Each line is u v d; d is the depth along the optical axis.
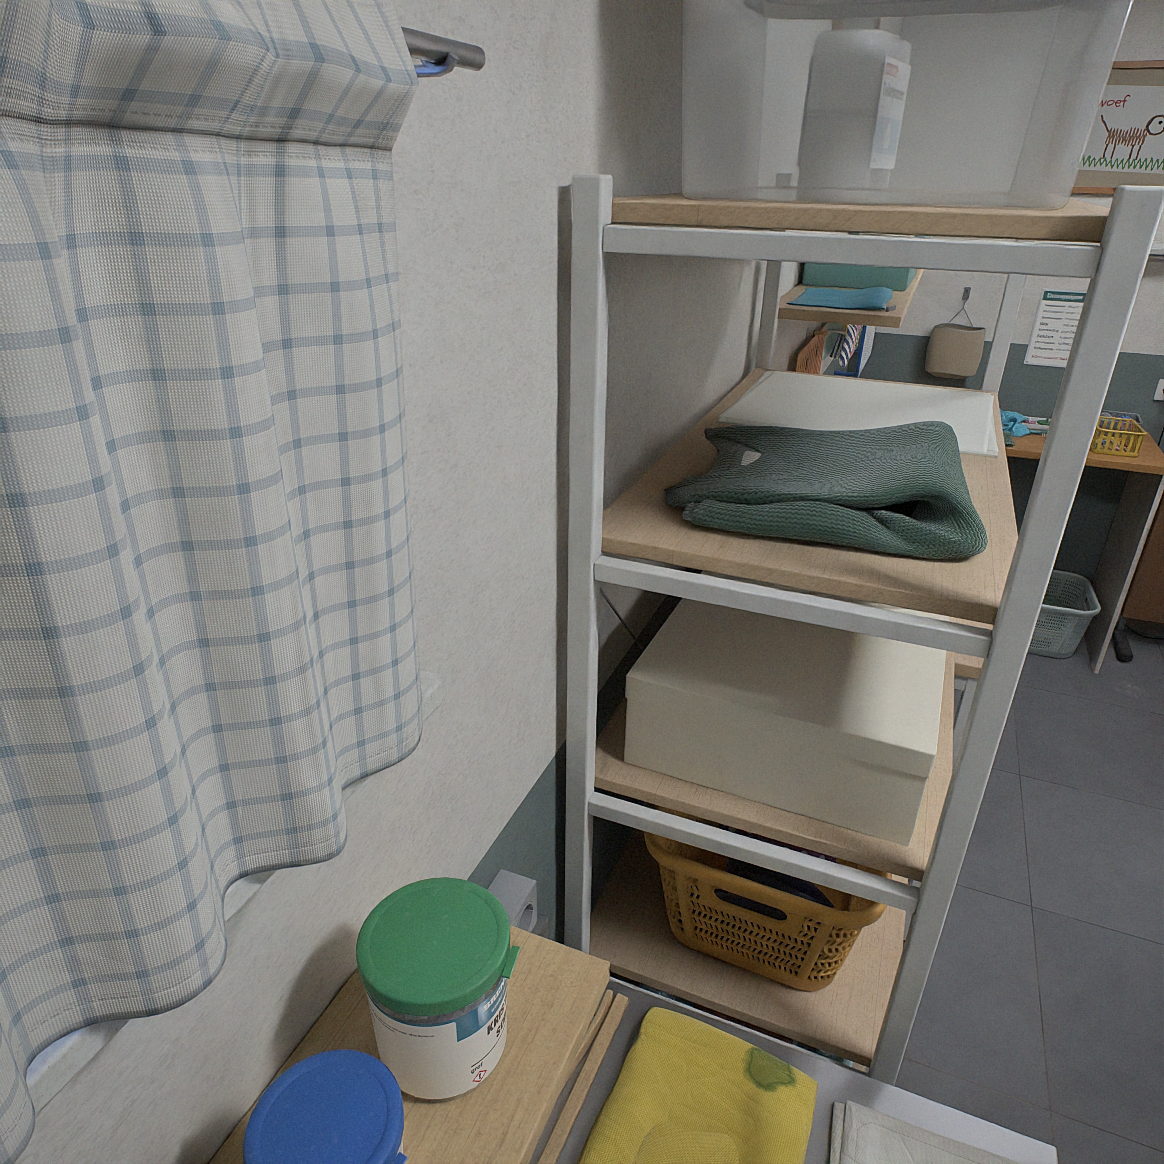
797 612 0.785
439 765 0.706
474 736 0.761
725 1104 0.880
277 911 0.532
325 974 0.600
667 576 0.825
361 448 0.424
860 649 1.033
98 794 0.311
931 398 1.389
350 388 0.408
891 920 1.214
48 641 0.280
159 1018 0.451
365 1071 0.475
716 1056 0.924
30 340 0.244
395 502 0.457
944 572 0.798
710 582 0.813
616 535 0.866
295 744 0.409
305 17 0.318
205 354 0.316
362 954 0.520
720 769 0.973
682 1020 0.958
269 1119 0.450
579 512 0.828
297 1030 0.580
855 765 0.895
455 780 0.741
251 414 0.336
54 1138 0.400
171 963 0.357
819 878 0.907
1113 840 2.501
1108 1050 1.902
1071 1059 1.881
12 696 0.287
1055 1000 2.015
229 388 0.325
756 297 1.563
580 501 0.822
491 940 0.532
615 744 1.063
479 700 0.756
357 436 0.420
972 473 1.061
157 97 0.276
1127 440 3.151
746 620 1.095
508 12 0.585
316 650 0.448
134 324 0.304
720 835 0.947
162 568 0.346
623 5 0.761
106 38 0.251
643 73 0.837
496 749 0.814
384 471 0.441
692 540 0.857
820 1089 0.909
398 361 0.444
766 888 1.008
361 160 0.392
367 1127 0.447
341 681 0.475
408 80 0.371
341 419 0.412
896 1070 0.975
